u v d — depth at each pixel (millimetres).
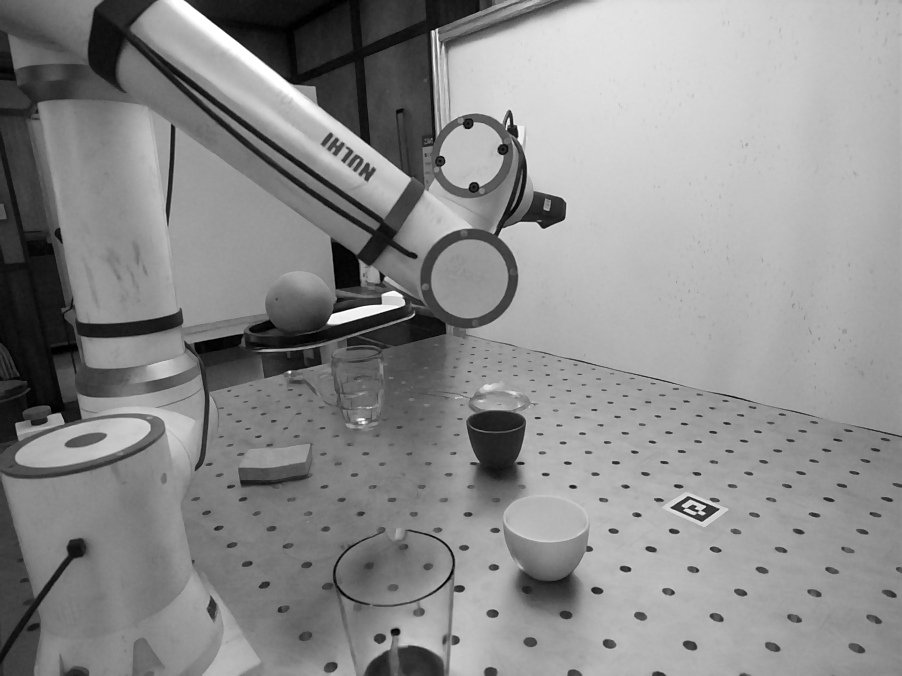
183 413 568
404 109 3291
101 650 435
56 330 4999
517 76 1334
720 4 963
